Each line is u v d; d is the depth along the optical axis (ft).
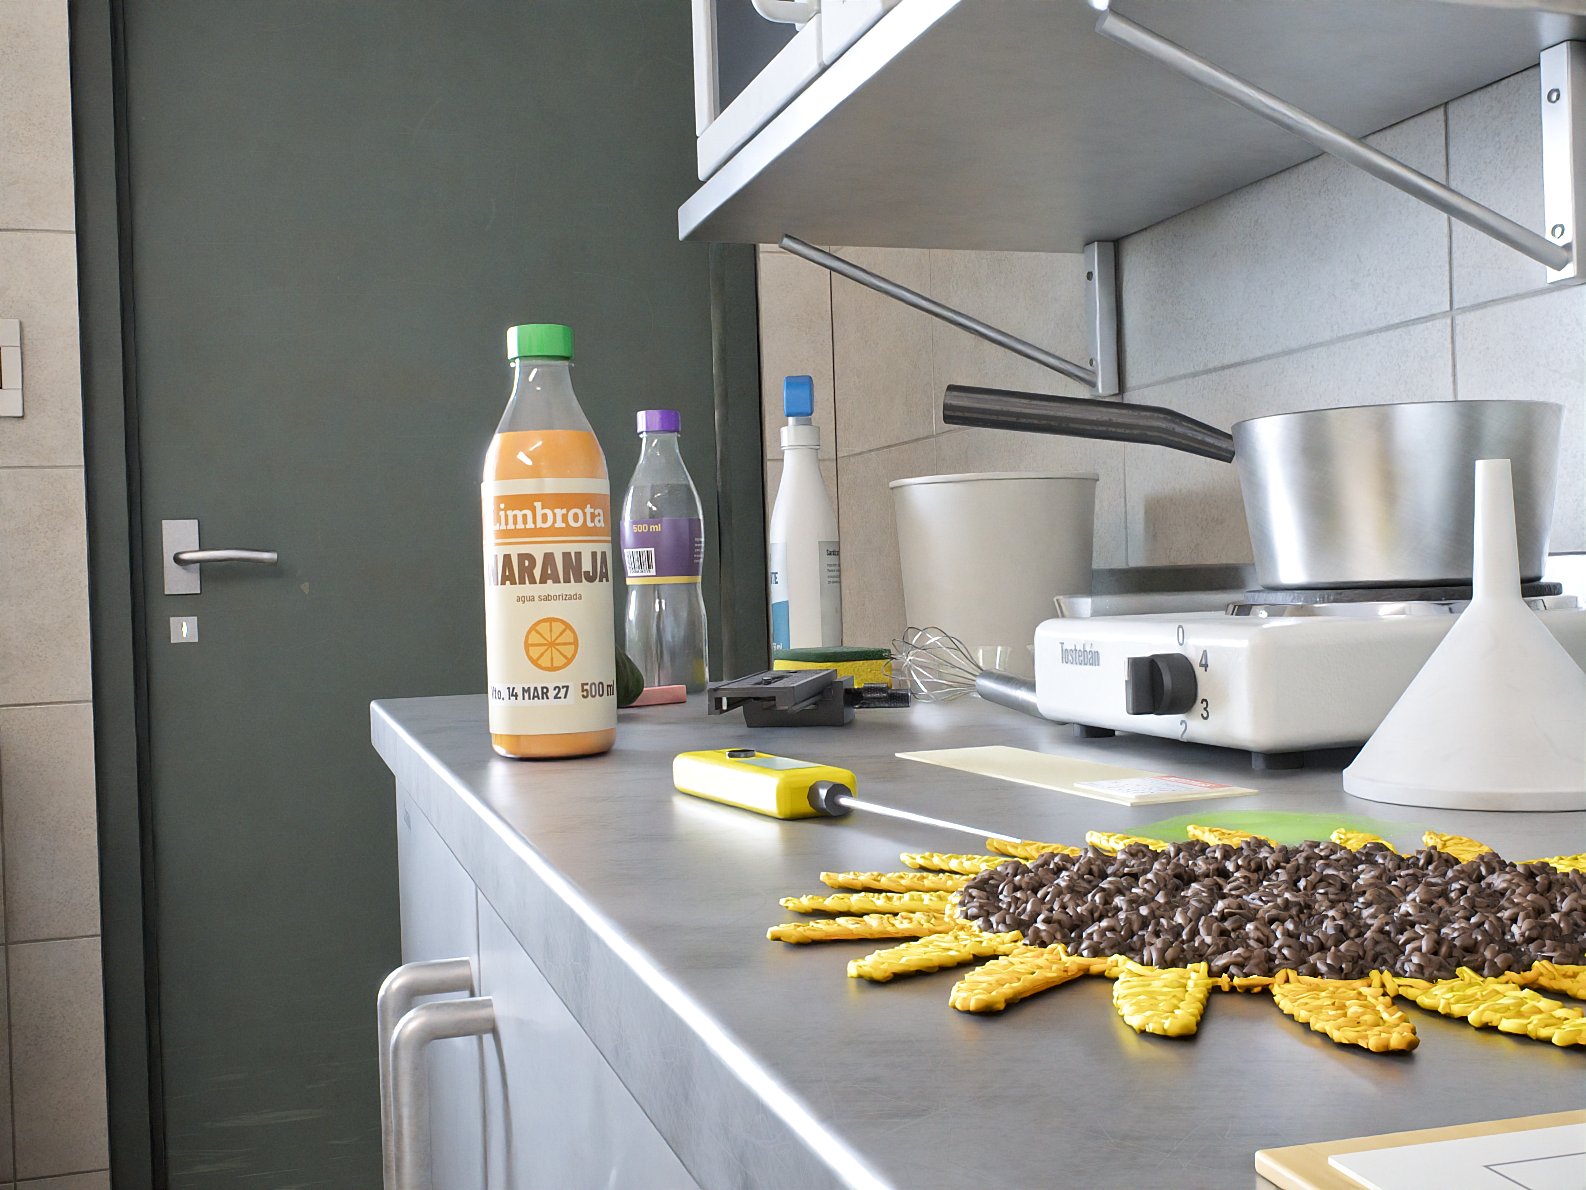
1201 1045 1.019
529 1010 2.292
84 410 6.721
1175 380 4.785
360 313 7.242
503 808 2.224
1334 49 3.239
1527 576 2.620
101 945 6.894
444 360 7.350
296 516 7.157
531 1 7.473
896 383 6.856
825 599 4.644
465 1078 3.111
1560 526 3.381
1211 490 4.615
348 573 7.222
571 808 2.202
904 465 6.803
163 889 6.989
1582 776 1.908
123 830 6.759
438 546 7.339
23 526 6.562
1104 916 1.313
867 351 7.167
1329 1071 0.959
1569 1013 1.019
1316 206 4.118
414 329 7.311
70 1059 6.606
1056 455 5.504
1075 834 1.847
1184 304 4.717
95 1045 6.635
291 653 7.149
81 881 6.621
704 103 4.672
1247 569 4.328
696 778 2.245
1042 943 1.250
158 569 6.988
